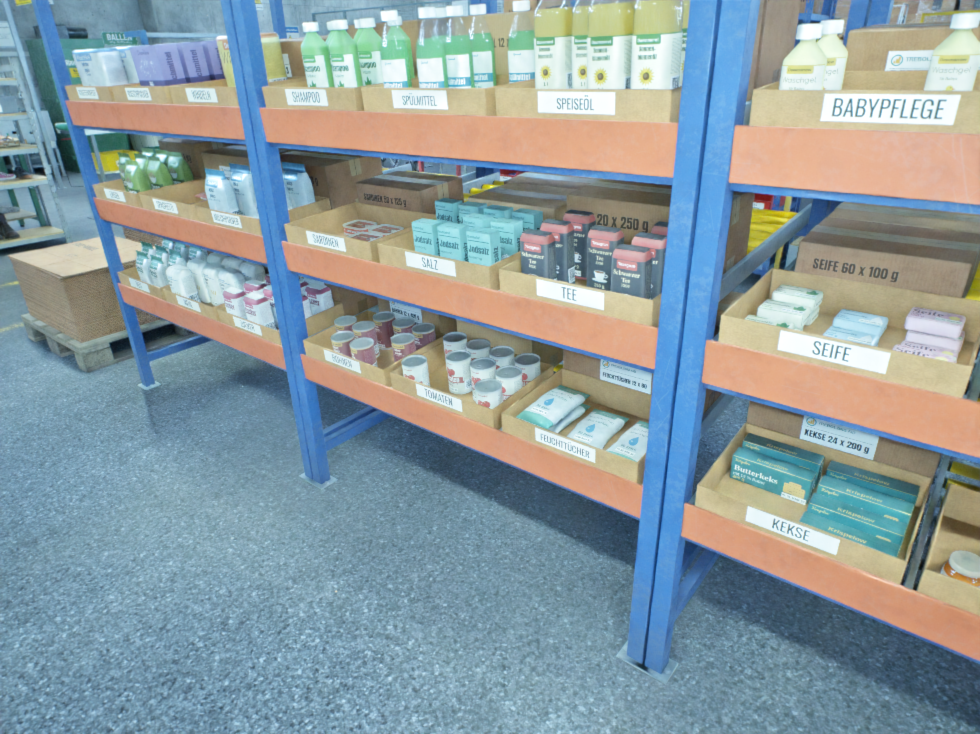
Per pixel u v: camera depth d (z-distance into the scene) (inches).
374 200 81.93
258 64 70.12
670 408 51.89
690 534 55.44
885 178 37.47
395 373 74.71
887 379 41.42
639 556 59.65
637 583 61.03
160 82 83.52
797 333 43.80
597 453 58.83
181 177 103.95
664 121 44.41
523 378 71.89
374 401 77.99
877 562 46.05
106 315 132.27
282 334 85.32
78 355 129.64
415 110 57.99
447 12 57.40
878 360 41.25
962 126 34.61
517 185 75.42
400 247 70.20
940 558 48.81
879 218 55.81
